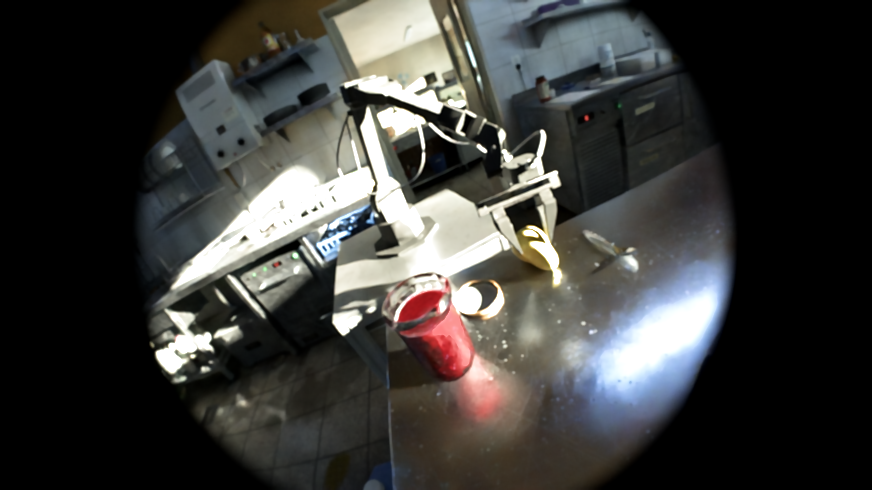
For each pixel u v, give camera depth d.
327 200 1.646
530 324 0.396
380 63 8.265
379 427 1.216
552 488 0.215
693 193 0.475
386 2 4.136
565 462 0.232
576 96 1.526
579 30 1.900
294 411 1.473
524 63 1.948
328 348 1.871
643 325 0.317
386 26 5.401
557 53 1.952
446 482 0.257
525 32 1.856
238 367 2.067
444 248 0.671
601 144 1.569
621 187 1.721
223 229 2.037
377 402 1.345
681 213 0.447
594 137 1.549
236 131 1.603
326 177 1.992
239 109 1.559
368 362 0.652
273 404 1.575
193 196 1.651
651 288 0.355
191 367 1.870
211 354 1.816
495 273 0.527
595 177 1.656
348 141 1.962
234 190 1.940
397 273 0.657
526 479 0.233
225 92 1.497
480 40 1.835
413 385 0.384
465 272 0.568
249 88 1.691
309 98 1.591
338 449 1.178
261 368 1.931
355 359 1.679
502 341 0.390
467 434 0.296
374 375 1.510
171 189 1.827
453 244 0.670
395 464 0.293
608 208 0.557
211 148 1.608
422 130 3.801
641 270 0.389
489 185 3.336
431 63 8.525
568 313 0.384
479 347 0.397
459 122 0.454
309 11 1.578
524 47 1.900
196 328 2.238
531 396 0.306
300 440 1.283
